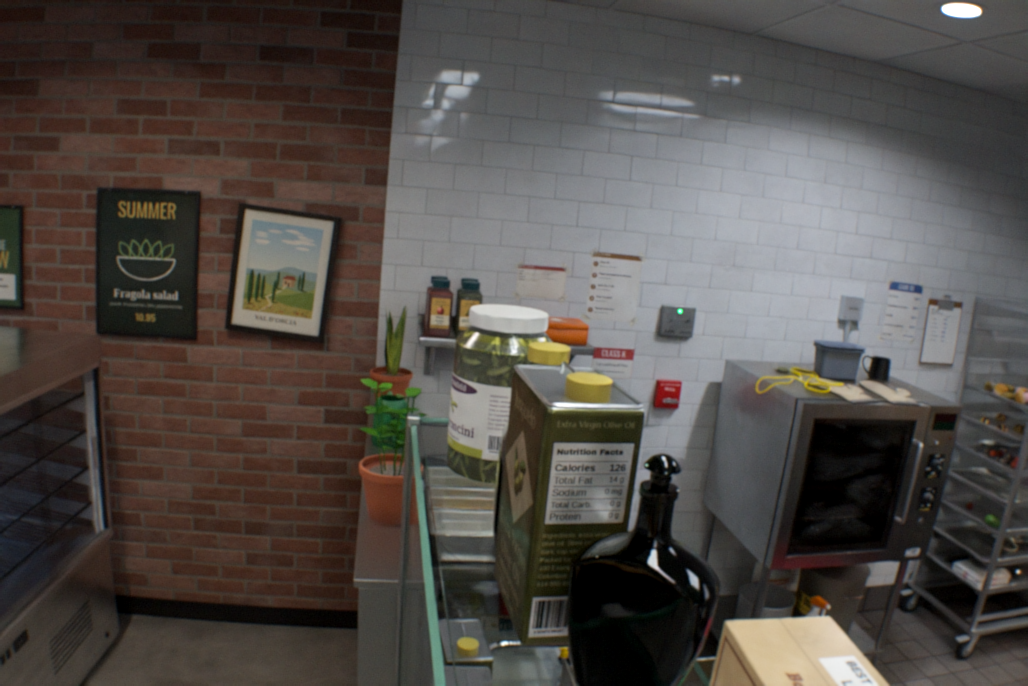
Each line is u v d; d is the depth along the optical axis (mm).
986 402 3468
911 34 2455
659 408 3191
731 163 3012
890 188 3140
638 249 3032
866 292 3227
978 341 3383
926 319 3287
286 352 2920
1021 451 2903
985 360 3284
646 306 3087
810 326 3218
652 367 3148
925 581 3575
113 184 2683
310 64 2702
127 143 2659
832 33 2666
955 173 3175
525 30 2787
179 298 2799
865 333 3269
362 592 1502
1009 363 3444
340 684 2797
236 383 2917
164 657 2786
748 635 329
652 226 3021
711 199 3032
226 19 2617
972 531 3425
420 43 2743
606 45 2841
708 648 3254
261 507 3035
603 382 661
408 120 2799
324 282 2856
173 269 2773
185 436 2928
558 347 878
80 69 2568
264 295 2833
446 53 2765
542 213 2947
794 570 3486
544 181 2921
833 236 3146
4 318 2718
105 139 2642
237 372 2905
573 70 2845
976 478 3294
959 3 1982
